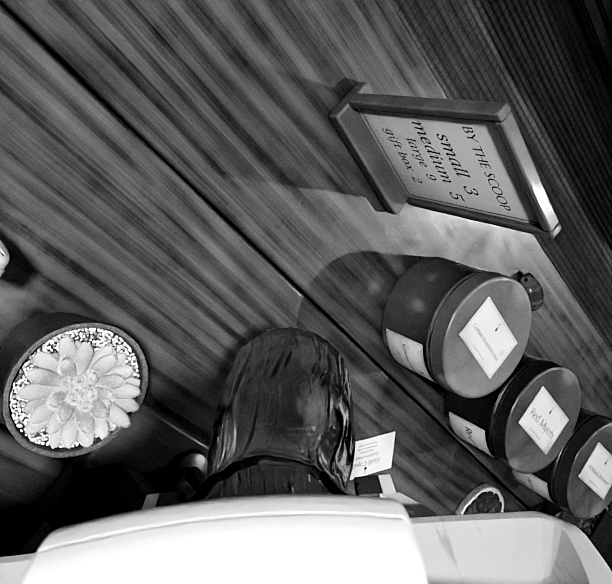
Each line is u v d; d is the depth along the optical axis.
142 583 0.110
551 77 2.161
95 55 0.483
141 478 0.553
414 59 0.643
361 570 0.111
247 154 0.569
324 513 0.118
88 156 0.497
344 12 0.587
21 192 0.479
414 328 0.673
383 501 0.123
